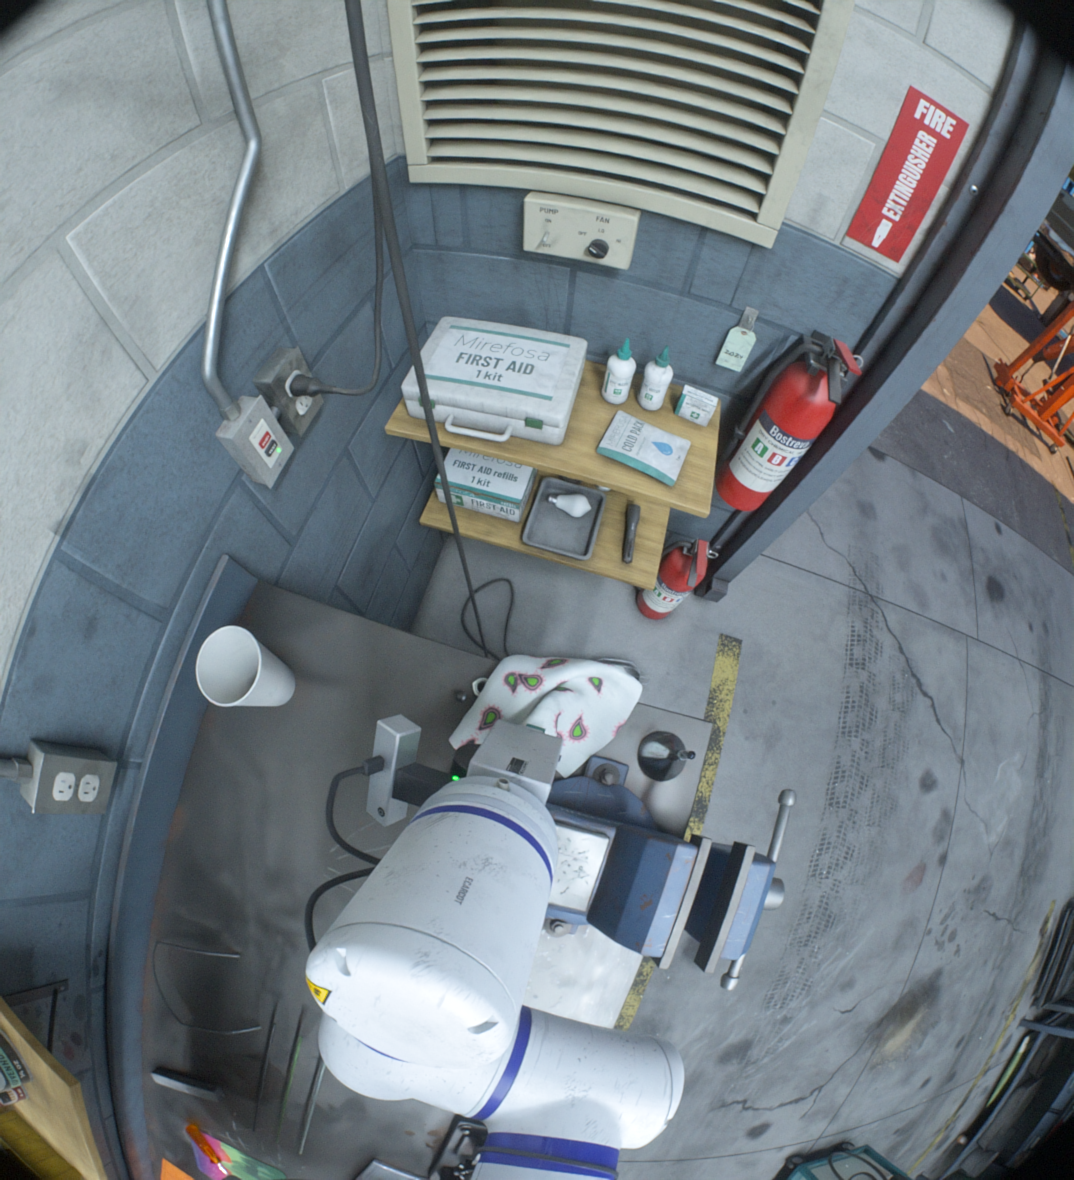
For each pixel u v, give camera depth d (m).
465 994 0.137
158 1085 0.304
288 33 0.212
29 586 0.271
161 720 0.472
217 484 0.516
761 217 0.487
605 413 0.862
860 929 1.133
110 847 0.396
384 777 0.333
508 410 0.770
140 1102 0.261
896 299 0.490
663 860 0.352
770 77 0.280
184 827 0.503
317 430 0.702
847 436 0.728
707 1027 1.047
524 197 0.601
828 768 1.365
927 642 1.518
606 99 0.400
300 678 0.585
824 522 1.700
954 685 1.448
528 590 1.588
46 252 0.169
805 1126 0.759
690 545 1.164
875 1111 0.700
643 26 0.264
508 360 0.798
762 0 0.235
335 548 0.892
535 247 0.648
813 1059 0.927
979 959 0.956
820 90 0.258
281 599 0.623
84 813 0.326
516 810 0.264
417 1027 0.138
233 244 0.353
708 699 1.461
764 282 0.607
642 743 0.557
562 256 0.654
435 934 0.158
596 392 0.881
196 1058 0.353
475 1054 0.136
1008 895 1.055
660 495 0.799
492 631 1.539
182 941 0.438
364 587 1.084
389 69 0.387
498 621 1.551
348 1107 0.355
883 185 0.348
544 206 0.570
